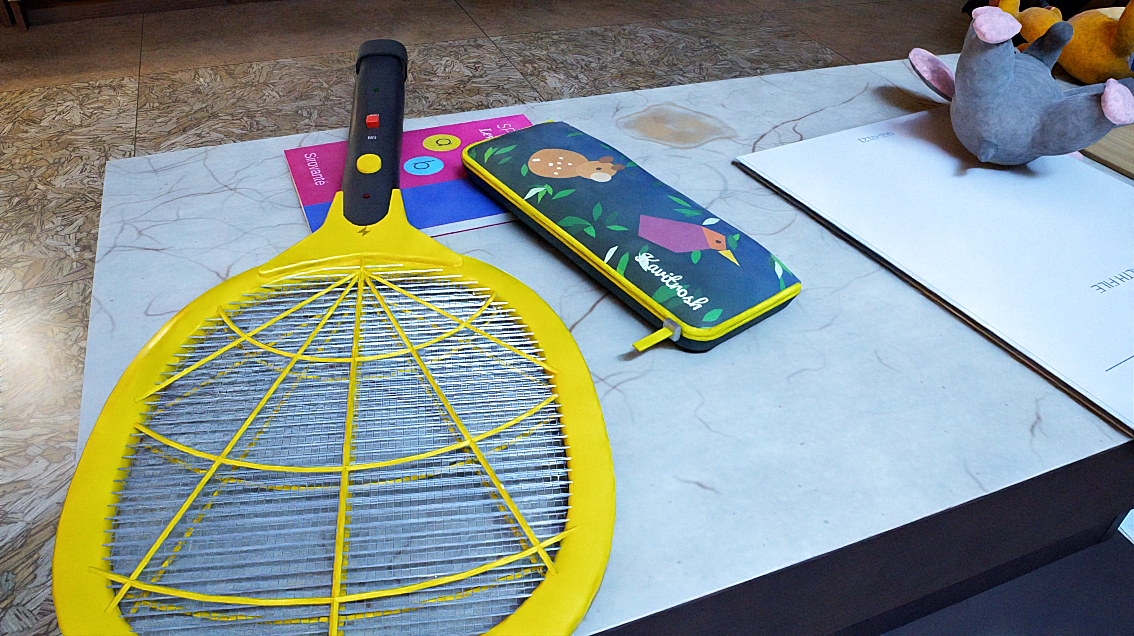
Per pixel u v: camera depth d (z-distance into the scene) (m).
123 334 0.425
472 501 0.332
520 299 0.424
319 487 0.341
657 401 0.401
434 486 0.337
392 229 0.460
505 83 1.802
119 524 0.331
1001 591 0.709
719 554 0.332
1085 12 0.745
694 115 0.666
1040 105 0.553
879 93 0.720
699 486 0.359
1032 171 0.596
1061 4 1.790
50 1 2.004
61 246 1.248
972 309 0.457
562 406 0.368
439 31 2.052
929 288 0.472
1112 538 0.758
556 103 0.674
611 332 0.442
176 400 0.375
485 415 0.389
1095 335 0.442
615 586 0.318
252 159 0.581
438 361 0.394
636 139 0.627
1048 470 0.373
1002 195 0.564
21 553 0.813
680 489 0.358
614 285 0.449
